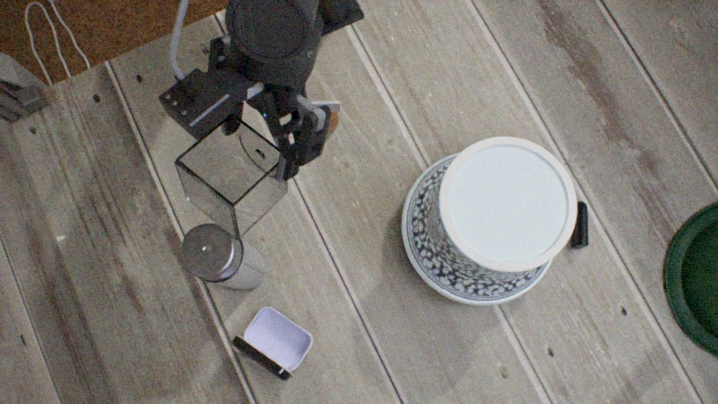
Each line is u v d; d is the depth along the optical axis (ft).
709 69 2.823
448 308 2.575
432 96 2.777
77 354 2.308
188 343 2.533
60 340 2.229
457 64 2.812
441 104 2.769
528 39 2.843
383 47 2.825
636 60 2.827
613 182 2.700
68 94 2.761
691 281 2.532
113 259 2.603
